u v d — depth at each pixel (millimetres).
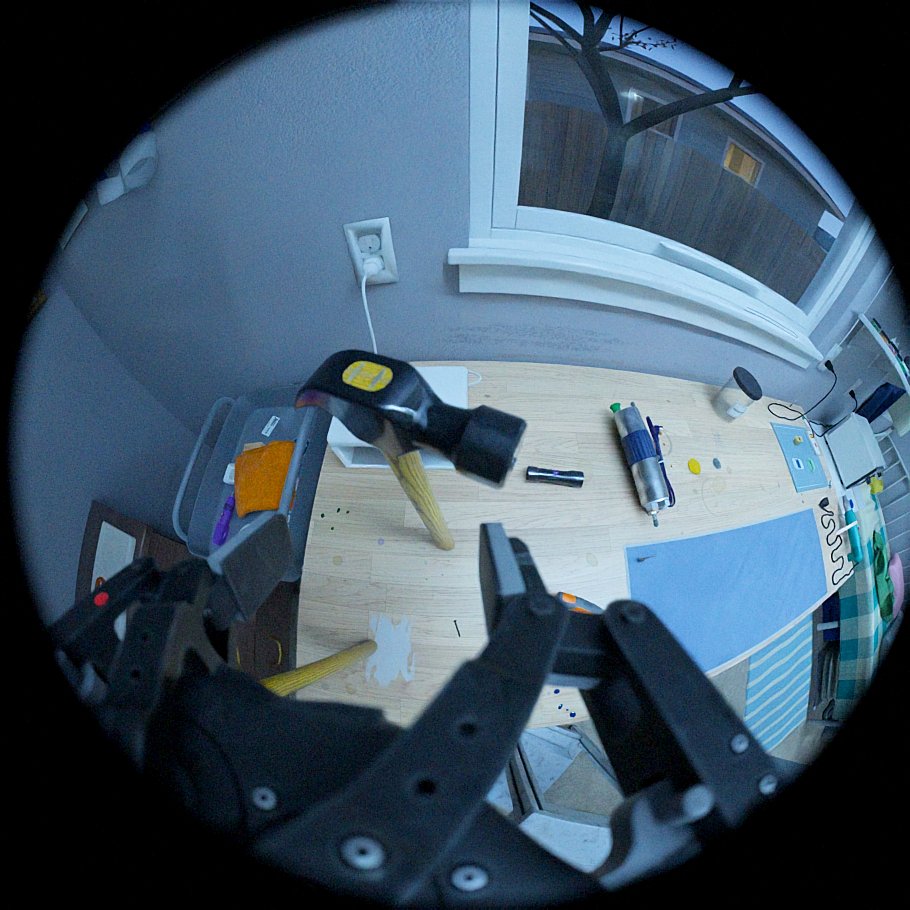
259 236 287
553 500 421
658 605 333
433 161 235
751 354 453
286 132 153
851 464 404
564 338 512
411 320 483
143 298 287
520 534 397
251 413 633
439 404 105
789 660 627
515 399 513
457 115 176
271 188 222
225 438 539
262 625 654
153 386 539
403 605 348
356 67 94
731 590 326
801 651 622
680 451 462
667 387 542
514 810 197
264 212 253
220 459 522
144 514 539
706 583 339
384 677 295
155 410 600
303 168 211
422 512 226
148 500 565
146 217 149
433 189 273
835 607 592
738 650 268
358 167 230
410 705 277
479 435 94
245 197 219
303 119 144
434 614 343
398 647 318
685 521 396
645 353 521
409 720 265
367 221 304
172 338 412
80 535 249
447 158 232
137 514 506
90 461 318
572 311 454
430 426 102
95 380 316
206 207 203
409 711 272
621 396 523
